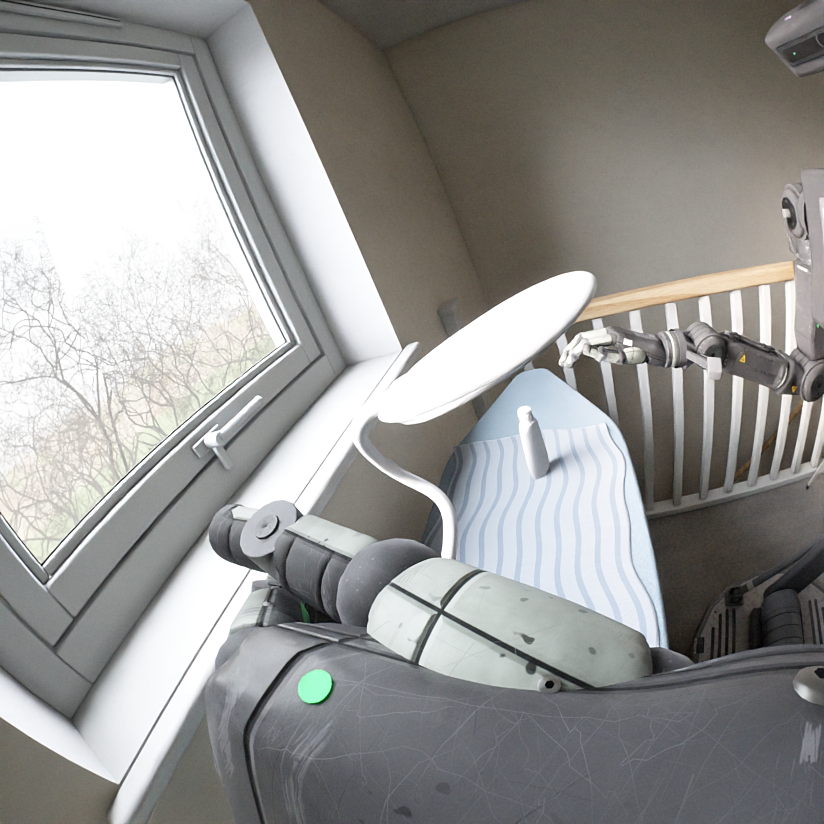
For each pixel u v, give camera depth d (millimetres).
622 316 1867
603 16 1009
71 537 315
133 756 174
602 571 448
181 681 258
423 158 1526
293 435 678
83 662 258
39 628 229
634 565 432
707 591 998
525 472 694
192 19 435
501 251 1880
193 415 543
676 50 982
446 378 210
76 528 328
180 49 471
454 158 1676
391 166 1092
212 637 300
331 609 64
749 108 992
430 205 1418
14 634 194
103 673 273
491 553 561
